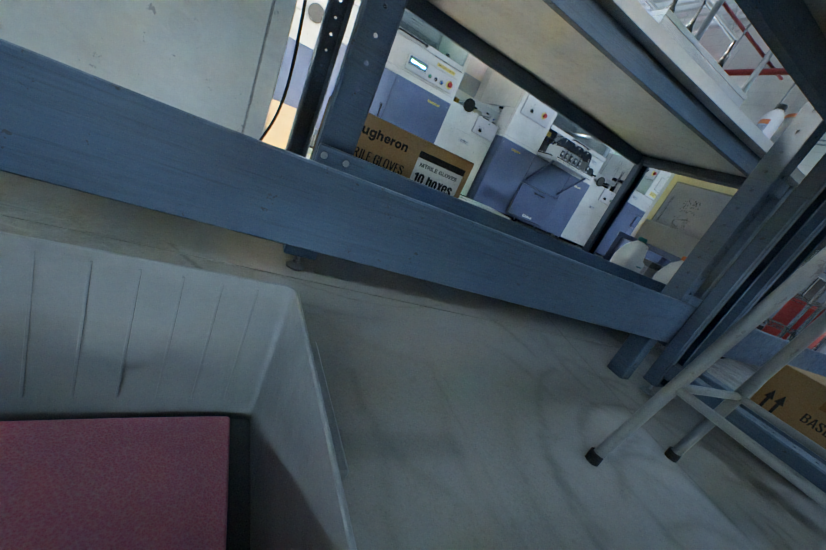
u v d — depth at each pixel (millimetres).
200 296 349
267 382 402
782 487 951
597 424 827
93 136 412
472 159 3436
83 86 391
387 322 838
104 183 436
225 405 420
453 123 3210
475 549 430
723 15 6818
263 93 795
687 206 1955
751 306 1077
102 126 411
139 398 376
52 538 265
